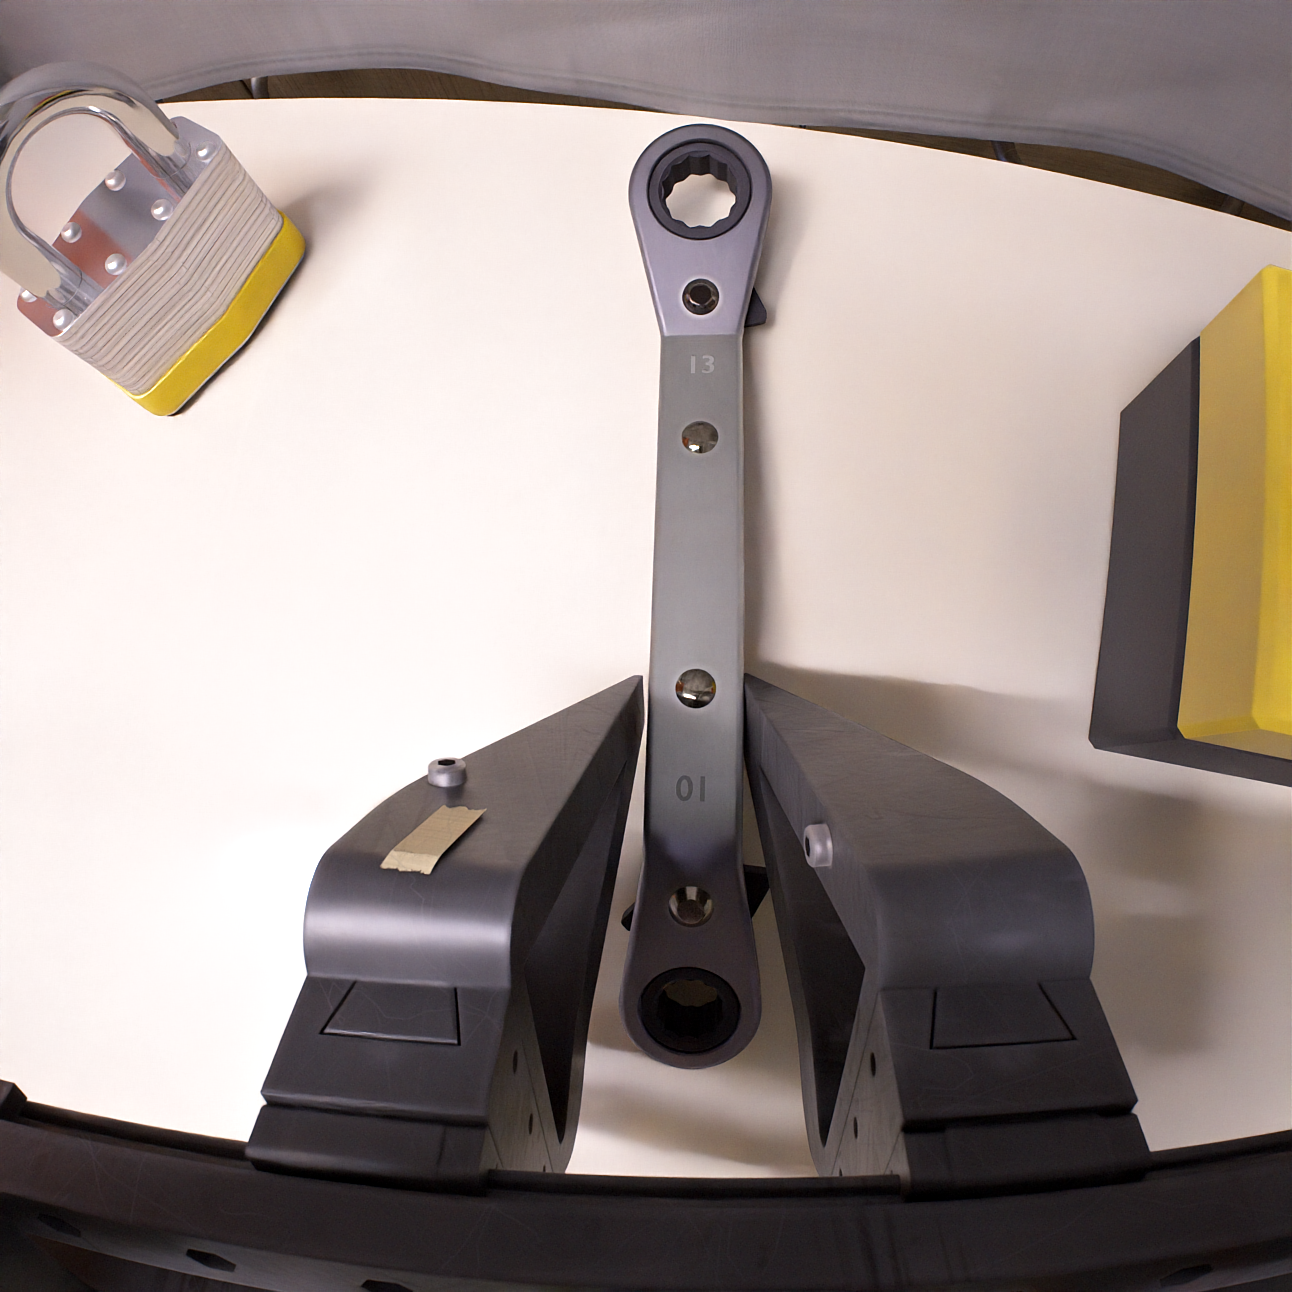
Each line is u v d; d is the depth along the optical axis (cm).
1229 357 11.1
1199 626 11.0
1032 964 6.7
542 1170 8.4
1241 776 13.6
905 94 16.0
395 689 16.0
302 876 15.6
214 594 16.9
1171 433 12.8
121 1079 15.2
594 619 15.8
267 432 17.4
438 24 17.1
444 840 7.8
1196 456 12.0
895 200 16.8
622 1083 14.2
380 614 16.4
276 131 19.1
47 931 16.0
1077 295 15.9
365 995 7.0
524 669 15.8
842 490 15.7
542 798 9.0
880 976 6.8
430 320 17.4
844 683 15.1
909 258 16.5
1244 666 9.6
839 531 15.6
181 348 16.5
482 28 16.8
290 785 15.9
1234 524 10.4
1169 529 12.4
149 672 16.7
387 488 16.8
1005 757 14.5
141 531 17.4
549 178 17.8
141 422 17.9
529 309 17.2
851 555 15.5
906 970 6.7
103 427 18.0
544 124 18.1
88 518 17.6
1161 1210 5.0
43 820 16.4
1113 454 15.3
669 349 15.4
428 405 17.1
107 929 15.8
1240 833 13.7
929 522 15.4
